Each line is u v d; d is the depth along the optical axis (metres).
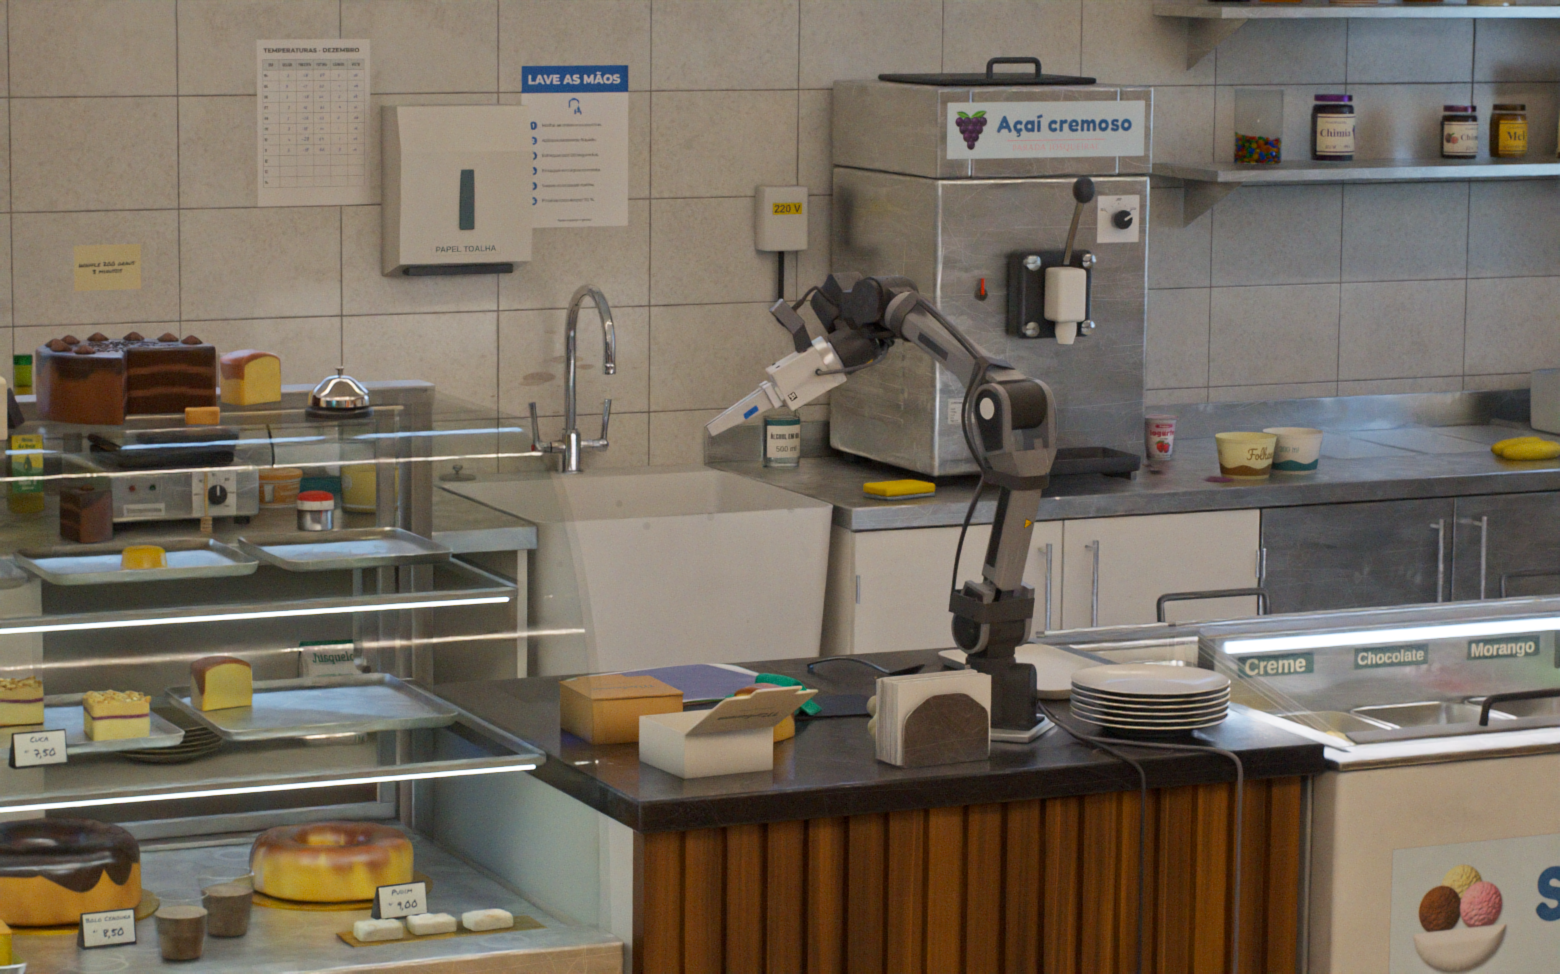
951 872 4.904
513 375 7.473
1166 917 5.035
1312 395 8.173
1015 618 5.091
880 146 7.436
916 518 7.114
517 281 7.453
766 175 7.627
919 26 7.716
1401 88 8.165
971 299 7.294
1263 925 5.105
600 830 4.842
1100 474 7.520
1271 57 8.035
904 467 7.417
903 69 7.714
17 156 7.049
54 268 7.101
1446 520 7.573
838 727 5.135
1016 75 7.536
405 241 7.244
